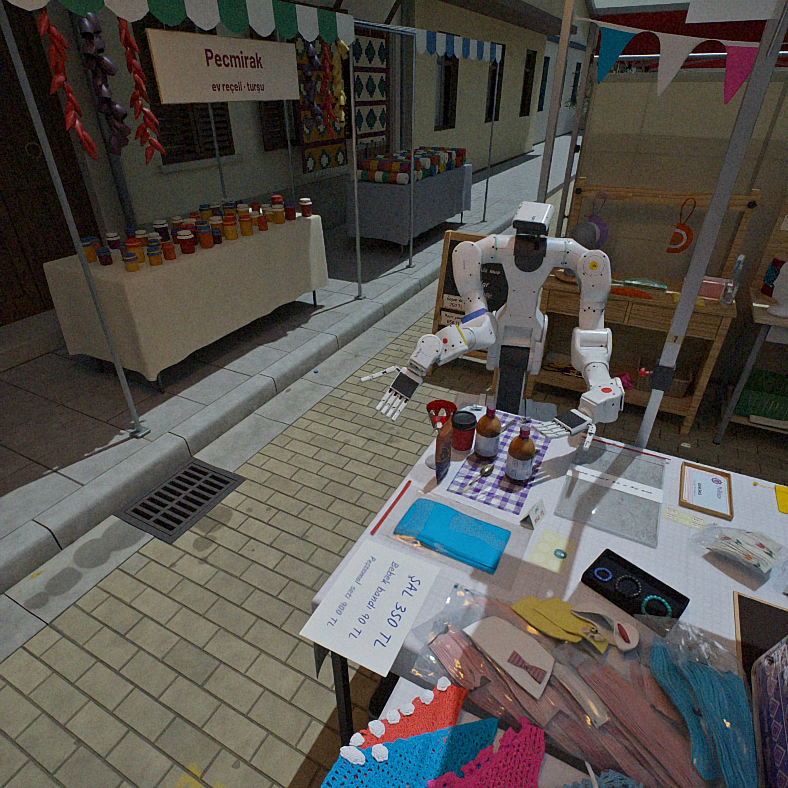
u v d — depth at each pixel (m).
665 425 3.037
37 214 3.709
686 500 1.418
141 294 2.759
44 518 2.226
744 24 2.577
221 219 3.391
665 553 1.261
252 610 1.968
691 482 1.475
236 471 2.680
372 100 6.428
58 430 2.798
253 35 4.742
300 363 3.519
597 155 2.968
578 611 1.093
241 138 5.073
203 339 3.219
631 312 2.753
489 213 7.558
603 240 2.931
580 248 1.749
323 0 5.622
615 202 3.041
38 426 2.830
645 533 1.303
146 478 2.554
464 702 1.051
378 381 3.494
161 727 1.609
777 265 2.593
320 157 5.813
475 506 1.403
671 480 1.494
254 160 5.299
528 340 2.015
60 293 2.978
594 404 1.474
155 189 4.372
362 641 1.060
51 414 2.933
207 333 3.233
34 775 1.498
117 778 1.492
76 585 2.069
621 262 3.181
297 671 1.768
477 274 1.817
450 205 6.297
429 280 5.193
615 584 1.165
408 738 0.895
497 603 1.137
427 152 6.050
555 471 1.530
